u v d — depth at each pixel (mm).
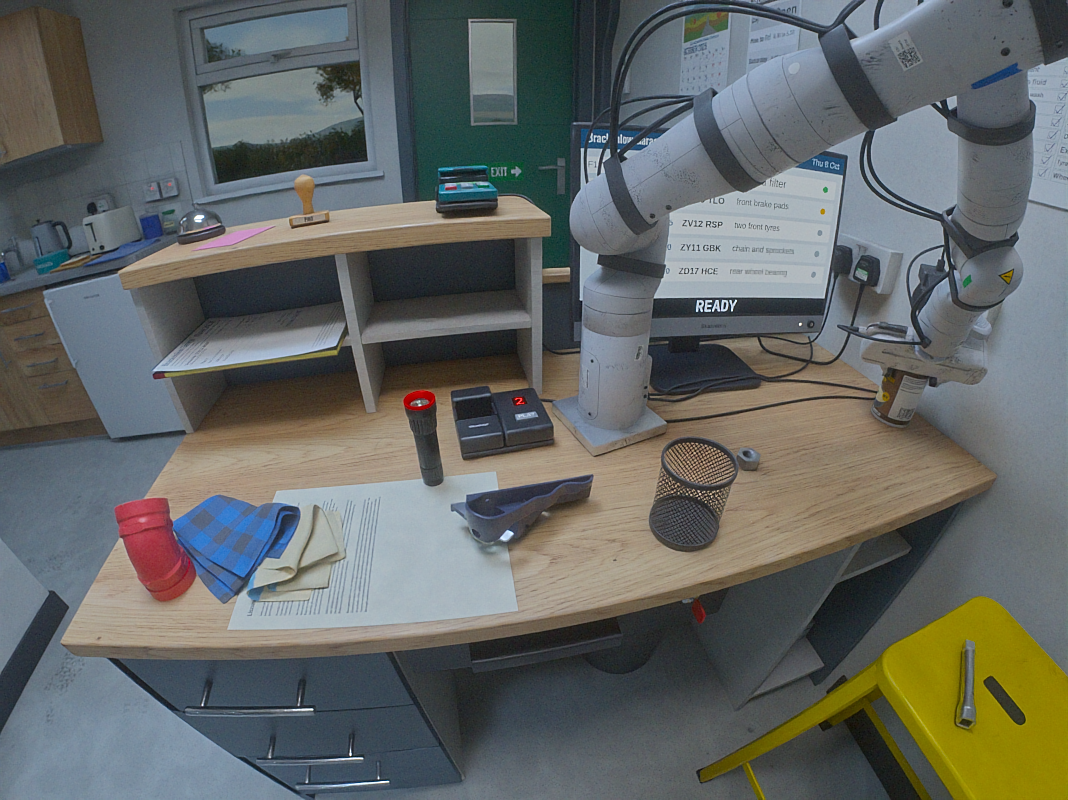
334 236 537
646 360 610
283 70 1691
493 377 798
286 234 560
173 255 520
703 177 371
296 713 404
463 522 506
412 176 2052
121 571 399
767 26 874
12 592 826
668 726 912
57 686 804
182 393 618
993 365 545
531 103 2069
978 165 276
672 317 722
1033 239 448
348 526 493
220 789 709
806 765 788
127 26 1316
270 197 1941
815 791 733
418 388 765
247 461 586
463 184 603
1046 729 304
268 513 457
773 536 479
